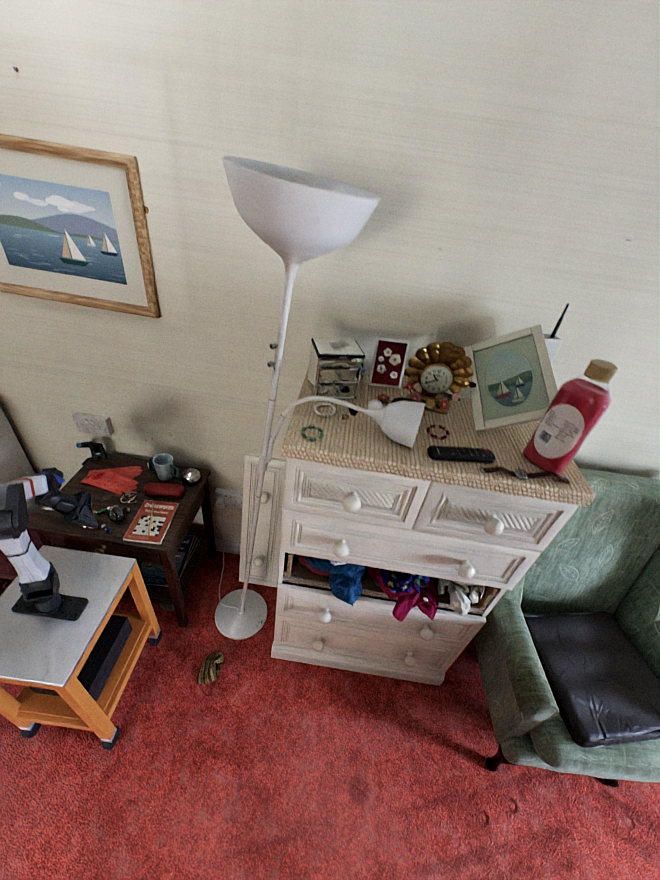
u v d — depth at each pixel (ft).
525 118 2.883
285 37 2.758
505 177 3.116
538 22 2.580
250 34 2.768
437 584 4.477
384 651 5.116
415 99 2.885
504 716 4.359
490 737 5.073
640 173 3.006
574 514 4.477
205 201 3.464
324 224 2.170
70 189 3.505
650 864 4.290
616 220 3.211
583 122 2.861
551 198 3.168
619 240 3.297
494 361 3.638
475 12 2.583
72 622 3.702
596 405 2.704
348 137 3.069
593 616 4.799
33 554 3.379
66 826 3.991
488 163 3.072
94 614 3.786
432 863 4.095
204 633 5.686
